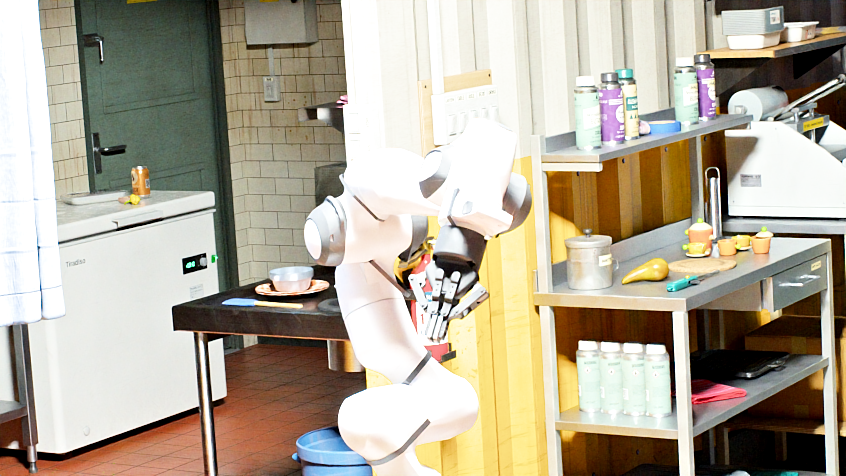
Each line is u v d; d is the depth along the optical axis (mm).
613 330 6357
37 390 7889
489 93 5597
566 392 6137
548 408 5917
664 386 5869
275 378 9208
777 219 6729
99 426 8043
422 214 3619
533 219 5903
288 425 8317
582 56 6195
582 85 5830
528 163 5874
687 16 6709
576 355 6143
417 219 3785
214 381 8616
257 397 8853
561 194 6070
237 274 9874
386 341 3759
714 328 6818
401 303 3807
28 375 7760
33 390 7784
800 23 7010
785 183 6689
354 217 3730
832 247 7752
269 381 9154
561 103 6043
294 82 9685
